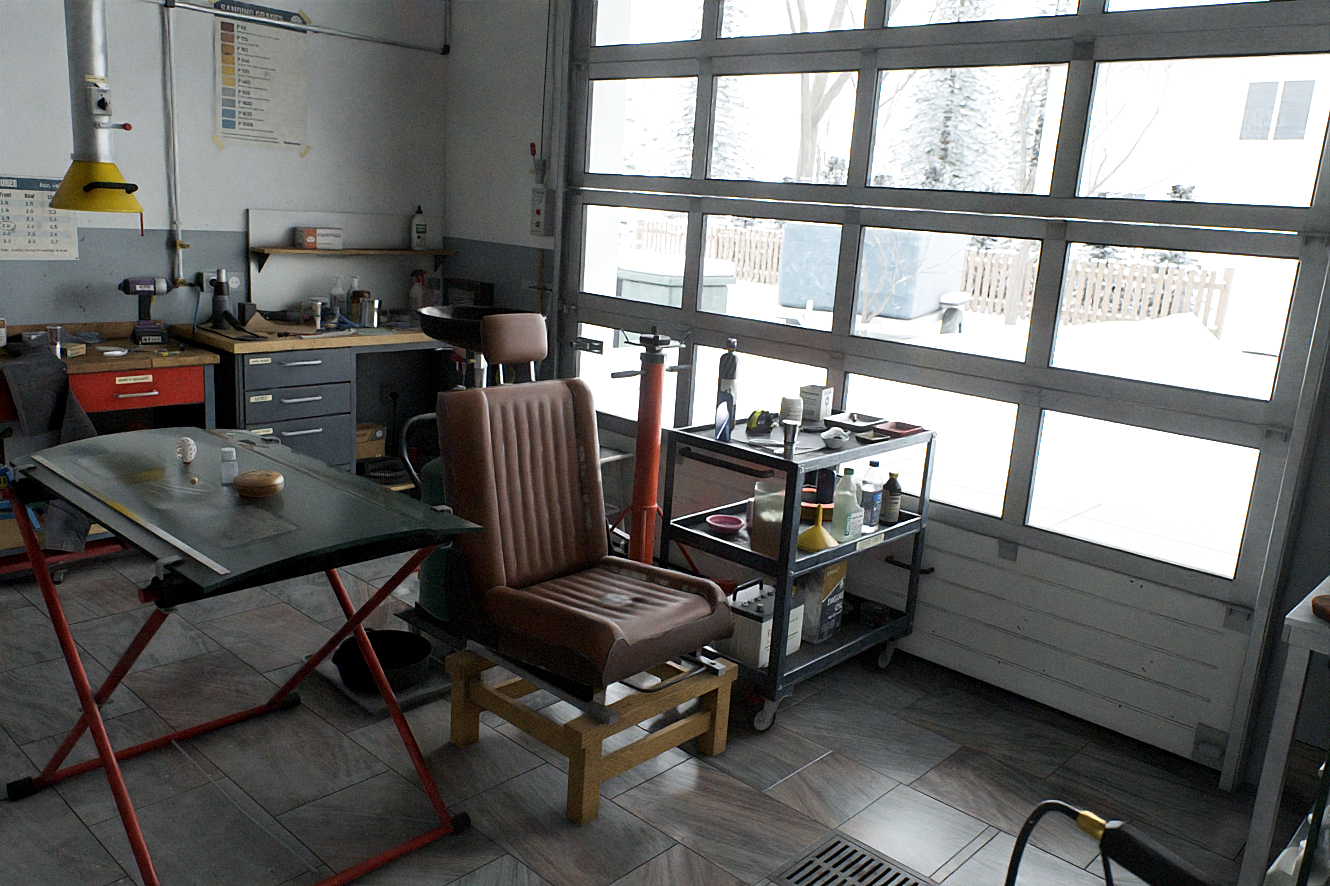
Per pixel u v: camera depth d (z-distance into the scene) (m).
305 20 4.704
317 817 2.647
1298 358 2.852
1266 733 3.072
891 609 3.735
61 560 4.000
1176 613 3.151
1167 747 3.218
